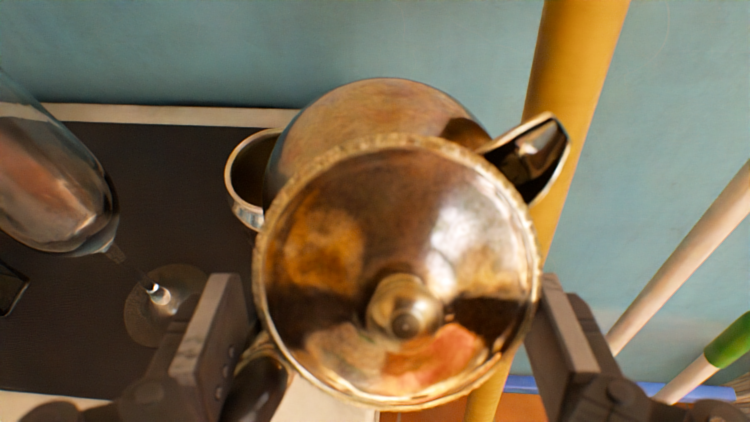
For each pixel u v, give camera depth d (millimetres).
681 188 552
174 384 112
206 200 436
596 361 124
